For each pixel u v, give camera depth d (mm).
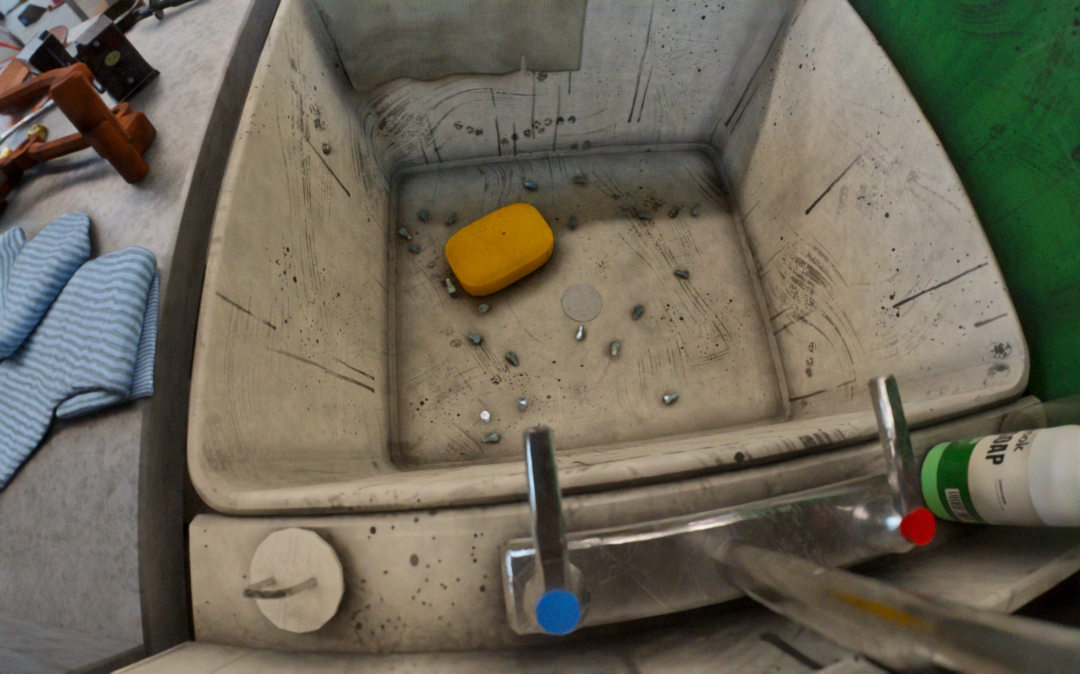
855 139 349
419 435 511
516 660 160
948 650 53
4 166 227
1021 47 186
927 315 298
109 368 178
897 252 323
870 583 84
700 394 523
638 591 166
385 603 181
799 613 101
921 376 308
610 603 164
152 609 167
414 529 192
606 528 186
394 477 317
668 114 569
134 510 177
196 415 207
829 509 173
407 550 189
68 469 181
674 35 445
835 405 422
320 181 382
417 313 556
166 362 212
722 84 518
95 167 244
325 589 171
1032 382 226
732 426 511
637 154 629
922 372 307
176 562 193
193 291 240
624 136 607
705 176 618
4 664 98
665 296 561
